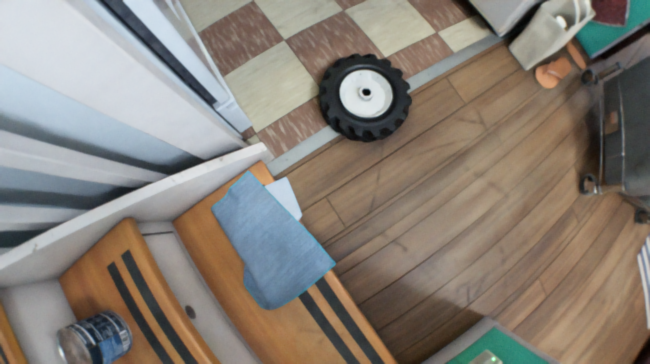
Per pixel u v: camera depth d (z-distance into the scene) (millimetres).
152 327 374
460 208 764
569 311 721
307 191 773
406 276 749
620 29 583
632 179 523
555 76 788
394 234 759
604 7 566
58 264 342
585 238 745
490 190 767
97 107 214
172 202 485
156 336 372
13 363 182
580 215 754
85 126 314
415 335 731
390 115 721
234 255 571
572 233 749
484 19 824
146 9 237
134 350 369
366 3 829
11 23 83
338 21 822
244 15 829
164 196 436
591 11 572
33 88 194
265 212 569
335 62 746
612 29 620
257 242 564
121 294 378
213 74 460
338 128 751
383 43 813
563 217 755
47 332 289
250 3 834
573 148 777
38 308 298
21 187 282
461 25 820
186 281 493
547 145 778
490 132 785
